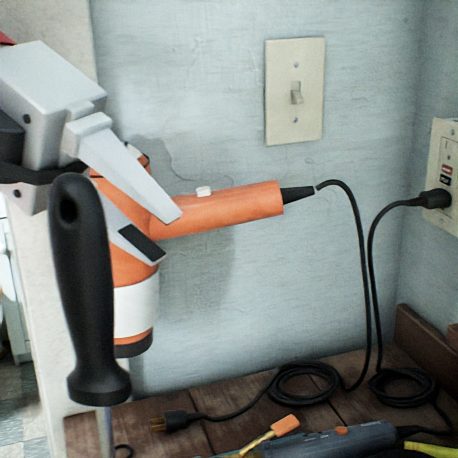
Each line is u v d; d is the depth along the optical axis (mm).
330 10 648
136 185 356
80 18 555
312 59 656
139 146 638
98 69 596
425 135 715
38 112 351
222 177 682
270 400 723
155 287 609
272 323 781
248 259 733
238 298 750
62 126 367
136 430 683
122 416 705
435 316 750
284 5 630
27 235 616
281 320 784
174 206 359
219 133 661
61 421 713
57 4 545
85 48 566
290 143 692
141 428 685
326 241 759
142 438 671
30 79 366
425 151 719
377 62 688
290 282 765
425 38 688
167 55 612
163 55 611
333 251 768
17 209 603
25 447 1842
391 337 856
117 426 690
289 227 734
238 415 701
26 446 1845
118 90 610
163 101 628
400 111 722
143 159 566
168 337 739
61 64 389
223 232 708
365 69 687
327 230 753
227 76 640
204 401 725
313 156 708
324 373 765
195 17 607
